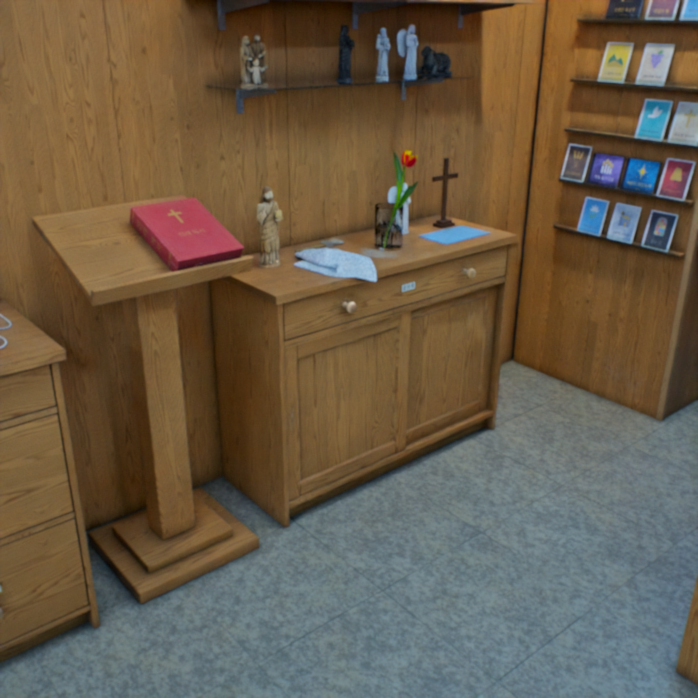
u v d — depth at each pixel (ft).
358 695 6.476
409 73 8.895
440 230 9.730
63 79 6.897
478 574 7.887
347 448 8.911
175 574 7.640
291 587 7.693
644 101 9.911
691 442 10.358
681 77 9.471
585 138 10.699
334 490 9.107
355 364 8.564
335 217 9.417
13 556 6.393
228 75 7.918
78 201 7.325
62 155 7.098
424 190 10.258
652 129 9.821
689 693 6.515
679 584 7.765
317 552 8.195
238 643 7.004
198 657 6.849
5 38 6.498
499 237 9.438
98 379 8.040
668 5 9.286
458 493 9.222
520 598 7.566
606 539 8.427
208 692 6.496
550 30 10.697
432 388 9.704
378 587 7.700
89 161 7.274
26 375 5.982
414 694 6.489
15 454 6.126
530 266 11.996
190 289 8.416
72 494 6.568
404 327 8.851
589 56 10.344
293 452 8.327
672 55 9.488
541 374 12.296
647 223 10.303
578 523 8.690
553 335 11.988
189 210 7.188
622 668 6.760
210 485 9.349
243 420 8.702
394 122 9.553
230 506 8.952
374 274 8.101
